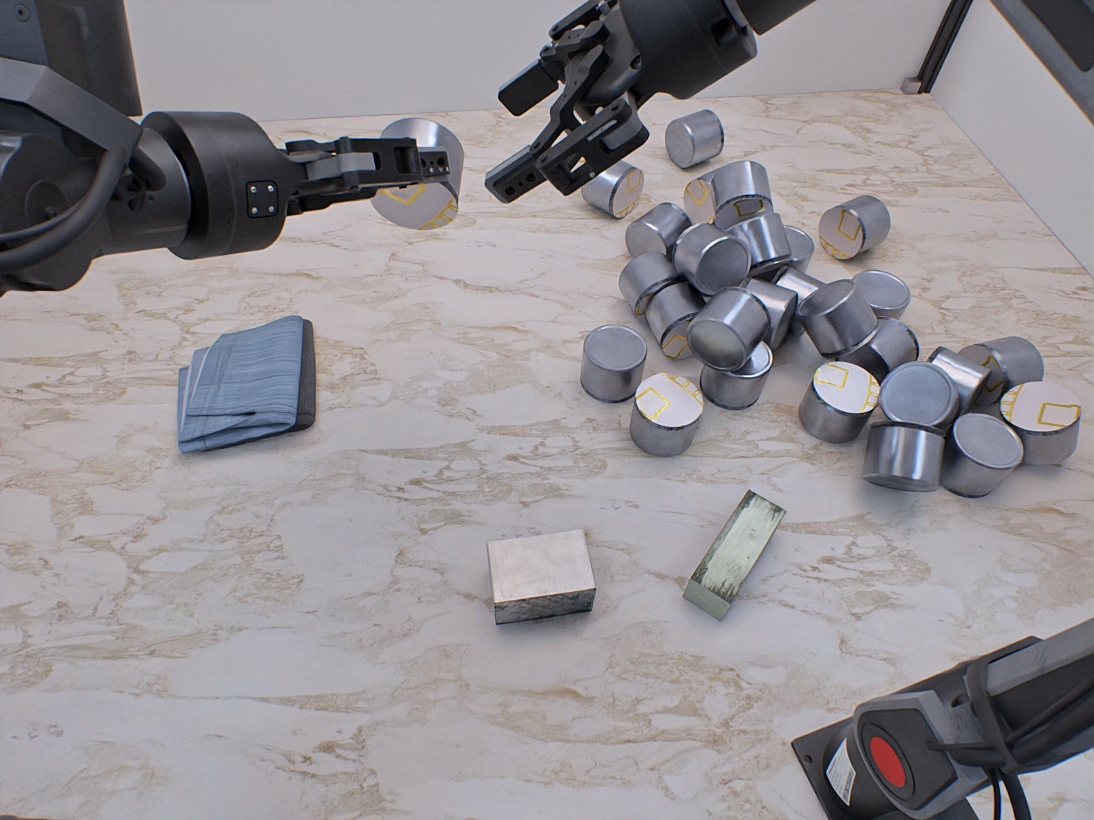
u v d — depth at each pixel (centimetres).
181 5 84.2
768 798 49.3
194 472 63.2
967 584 59.5
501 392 70.0
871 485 65.0
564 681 53.5
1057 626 57.6
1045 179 88.6
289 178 38.9
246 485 62.6
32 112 29.3
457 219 85.7
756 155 96.1
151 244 36.2
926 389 62.1
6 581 56.6
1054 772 51.0
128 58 32.7
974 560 60.8
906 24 100.4
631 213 87.6
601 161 39.1
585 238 84.4
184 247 38.7
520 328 75.2
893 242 86.1
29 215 26.4
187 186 36.5
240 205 37.2
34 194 26.6
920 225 88.3
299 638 54.7
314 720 51.2
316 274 79.0
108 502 61.1
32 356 70.5
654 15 36.6
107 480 62.4
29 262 25.4
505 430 67.2
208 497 61.8
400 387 69.9
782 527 62.1
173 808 47.6
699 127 89.3
